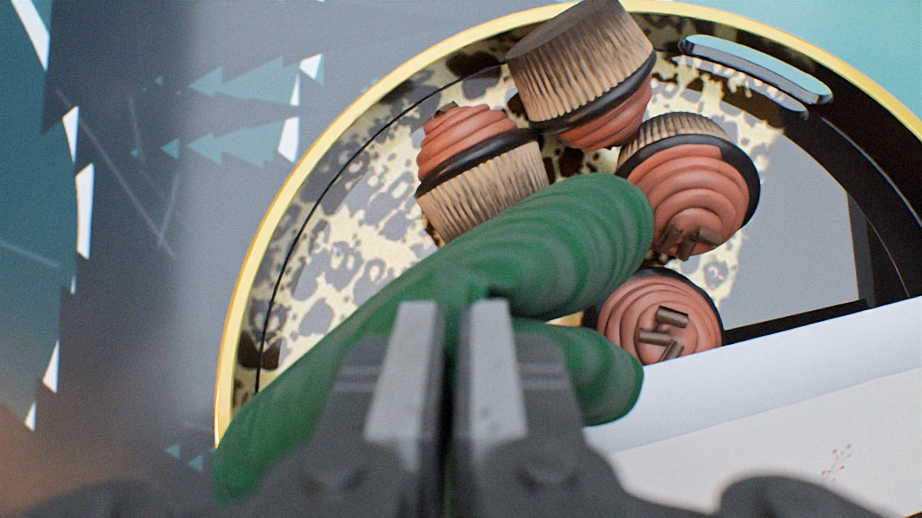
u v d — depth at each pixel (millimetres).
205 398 311
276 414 153
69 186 326
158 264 321
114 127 332
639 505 55
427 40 341
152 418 309
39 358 313
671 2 300
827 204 322
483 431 60
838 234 320
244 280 277
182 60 338
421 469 60
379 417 62
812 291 315
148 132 331
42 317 316
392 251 316
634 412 246
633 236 197
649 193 263
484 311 87
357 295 312
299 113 334
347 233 317
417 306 90
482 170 260
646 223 212
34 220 323
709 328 260
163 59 338
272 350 307
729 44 343
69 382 311
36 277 319
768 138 327
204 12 342
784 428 216
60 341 314
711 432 206
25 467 304
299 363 163
